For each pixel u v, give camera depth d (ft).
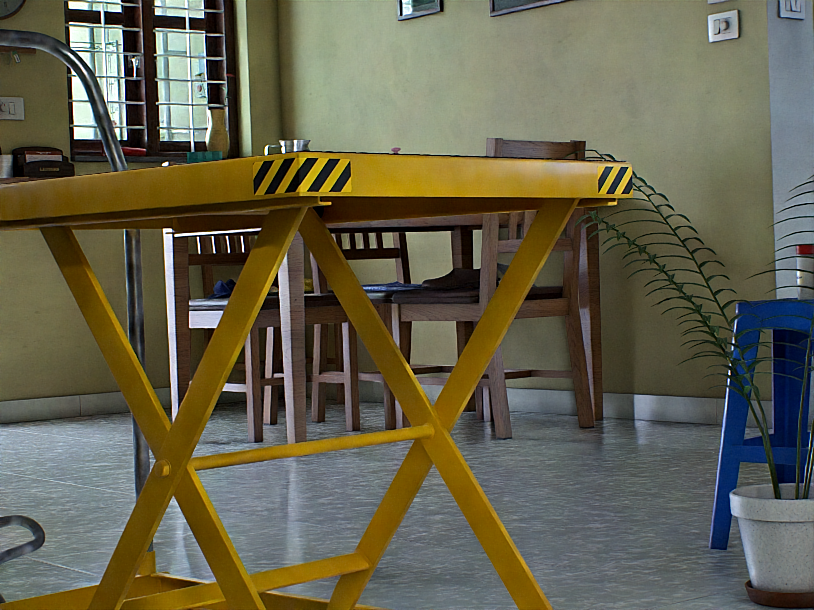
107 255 21.989
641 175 18.279
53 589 9.636
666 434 16.797
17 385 21.204
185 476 5.138
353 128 22.360
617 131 18.534
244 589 4.970
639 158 18.292
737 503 8.463
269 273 4.792
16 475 15.377
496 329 5.808
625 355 18.591
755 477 13.315
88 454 16.977
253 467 15.297
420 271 21.375
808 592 8.354
